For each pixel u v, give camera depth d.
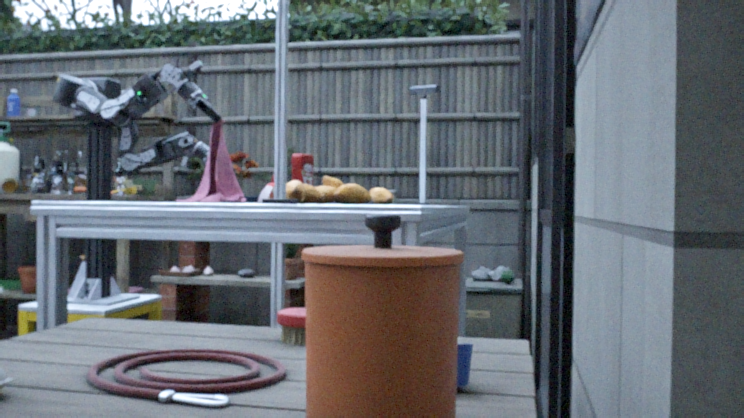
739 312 0.360
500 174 3.826
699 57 0.364
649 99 0.439
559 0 1.819
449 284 0.497
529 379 0.722
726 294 0.361
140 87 2.067
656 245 0.412
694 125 0.364
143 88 2.069
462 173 3.865
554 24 1.822
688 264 0.365
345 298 0.479
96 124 2.324
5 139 3.905
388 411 0.475
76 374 0.717
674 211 0.367
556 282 1.825
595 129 0.742
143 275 4.261
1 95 4.500
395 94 3.959
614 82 0.600
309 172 2.265
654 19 0.425
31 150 4.454
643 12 0.462
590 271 0.773
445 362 0.496
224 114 4.173
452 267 0.500
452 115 3.871
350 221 1.377
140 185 3.824
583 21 0.890
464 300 2.868
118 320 1.048
